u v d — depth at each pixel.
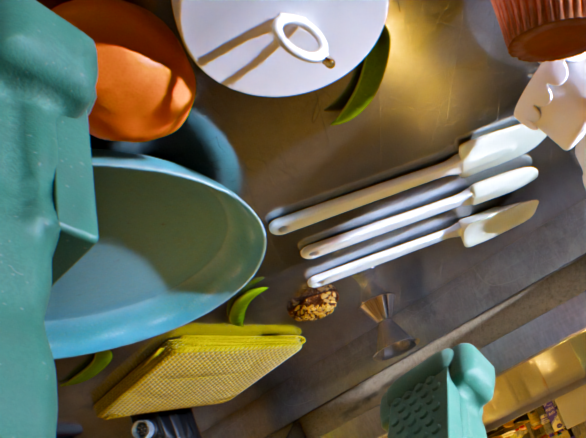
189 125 0.346
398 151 0.462
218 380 0.712
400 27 0.346
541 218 0.725
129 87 0.246
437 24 0.357
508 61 0.418
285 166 0.419
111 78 0.241
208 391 0.733
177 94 0.262
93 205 0.086
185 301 0.501
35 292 0.074
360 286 0.678
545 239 0.745
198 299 0.502
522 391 0.863
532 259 0.751
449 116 0.448
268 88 0.284
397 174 0.492
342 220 0.523
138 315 0.496
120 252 0.418
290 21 0.251
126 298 0.477
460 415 0.156
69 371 0.564
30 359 0.068
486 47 0.394
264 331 0.679
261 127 0.373
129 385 0.625
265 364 0.732
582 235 0.728
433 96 0.418
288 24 0.252
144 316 0.498
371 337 0.836
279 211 0.468
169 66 0.254
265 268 0.543
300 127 0.389
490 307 0.771
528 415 3.750
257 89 0.281
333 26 0.266
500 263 0.766
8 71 0.084
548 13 0.281
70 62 0.088
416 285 0.753
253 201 0.441
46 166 0.083
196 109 0.337
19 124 0.084
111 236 0.397
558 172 0.623
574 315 0.599
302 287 0.614
